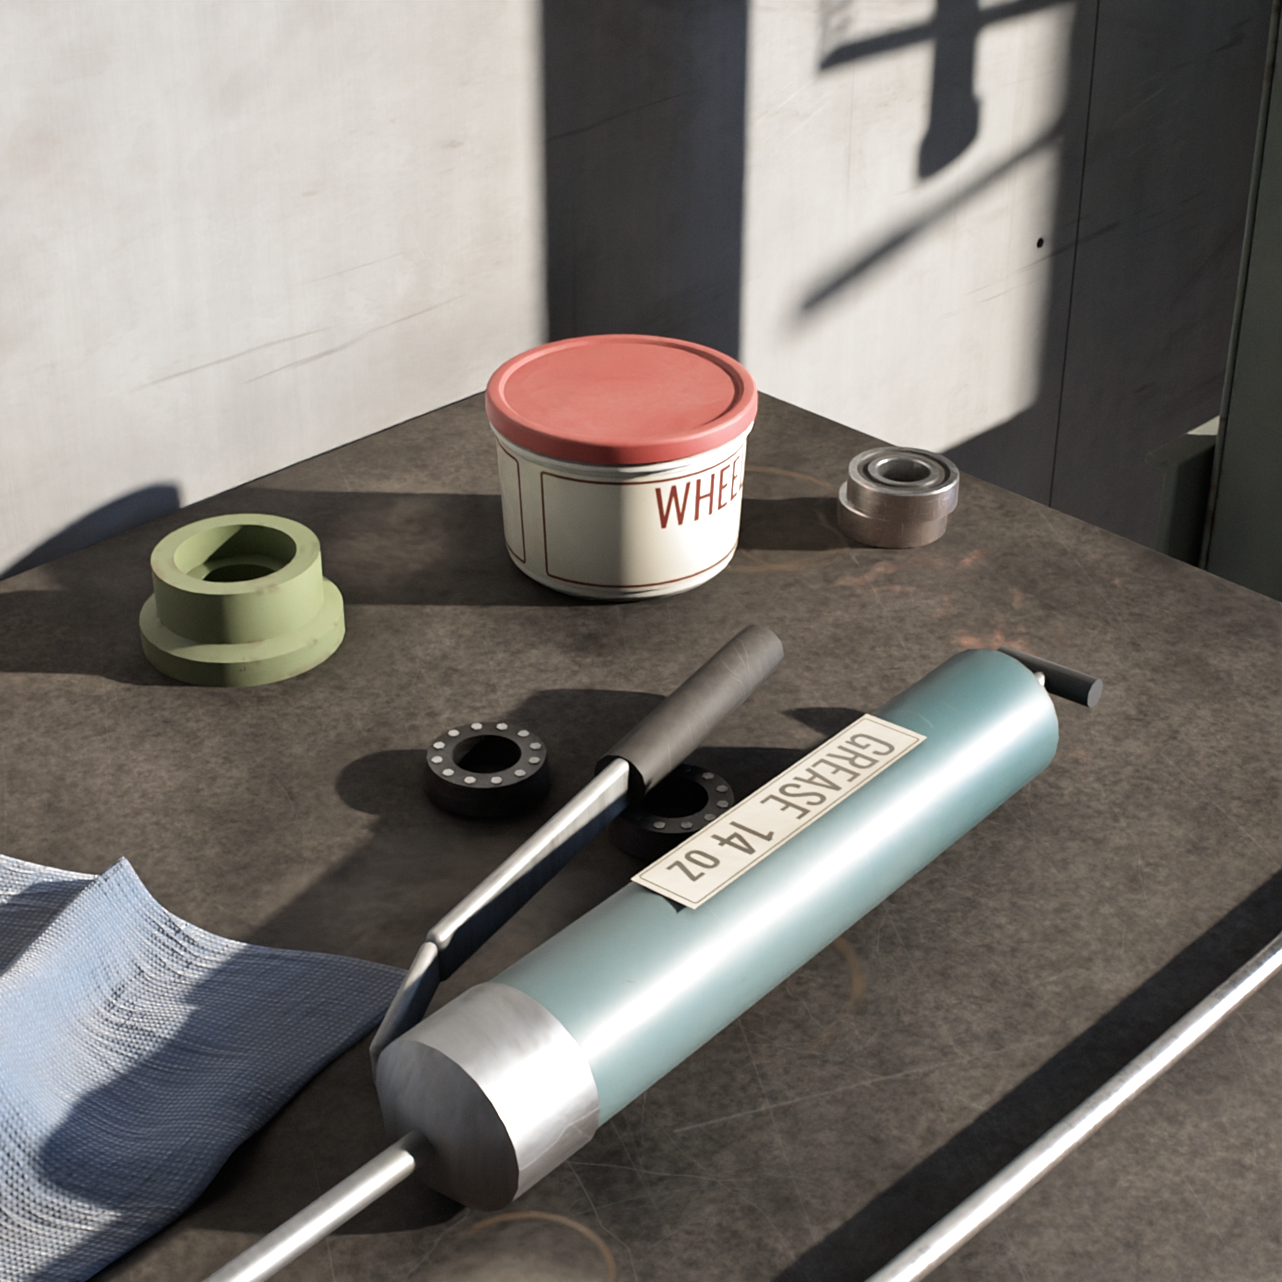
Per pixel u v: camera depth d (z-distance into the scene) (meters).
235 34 0.975
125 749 0.852
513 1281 0.614
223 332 1.037
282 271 1.048
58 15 0.905
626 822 0.788
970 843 0.800
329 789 0.829
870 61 1.308
